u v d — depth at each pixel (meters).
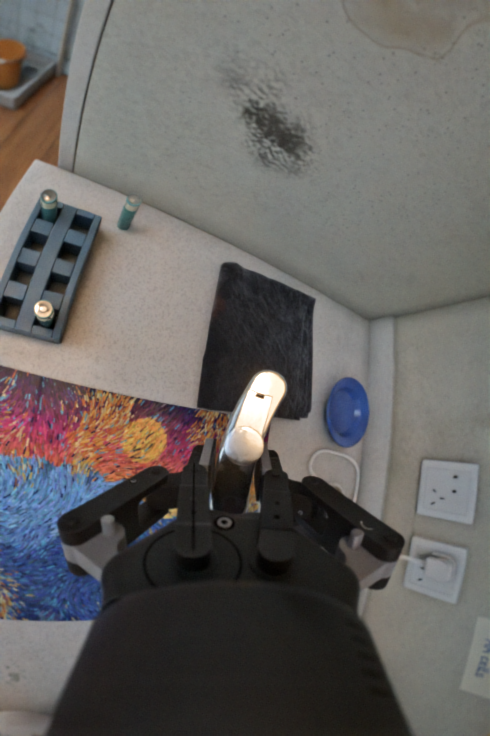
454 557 0.272
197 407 0.280
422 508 0.334
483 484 0.286
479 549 0.256
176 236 0.299
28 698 0.112
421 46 0.101
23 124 0.827
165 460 0.257
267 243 0.336
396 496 0.380
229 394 0.296
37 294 0.189
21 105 0.814
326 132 0.179
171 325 0.283
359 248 0.314
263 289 0.344
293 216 0.281
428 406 0.386
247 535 0.090
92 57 0.125
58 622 0.161
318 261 0.357
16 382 0.190
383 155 0.188
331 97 0.150
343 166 0.208
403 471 0.386
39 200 0.193
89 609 0.180
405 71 0.119
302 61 0.128
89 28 0.104
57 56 0.825
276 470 0.135
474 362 0.345
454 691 0.177
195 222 0.311
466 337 0.363
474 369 0.342
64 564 0.181
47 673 0.134
